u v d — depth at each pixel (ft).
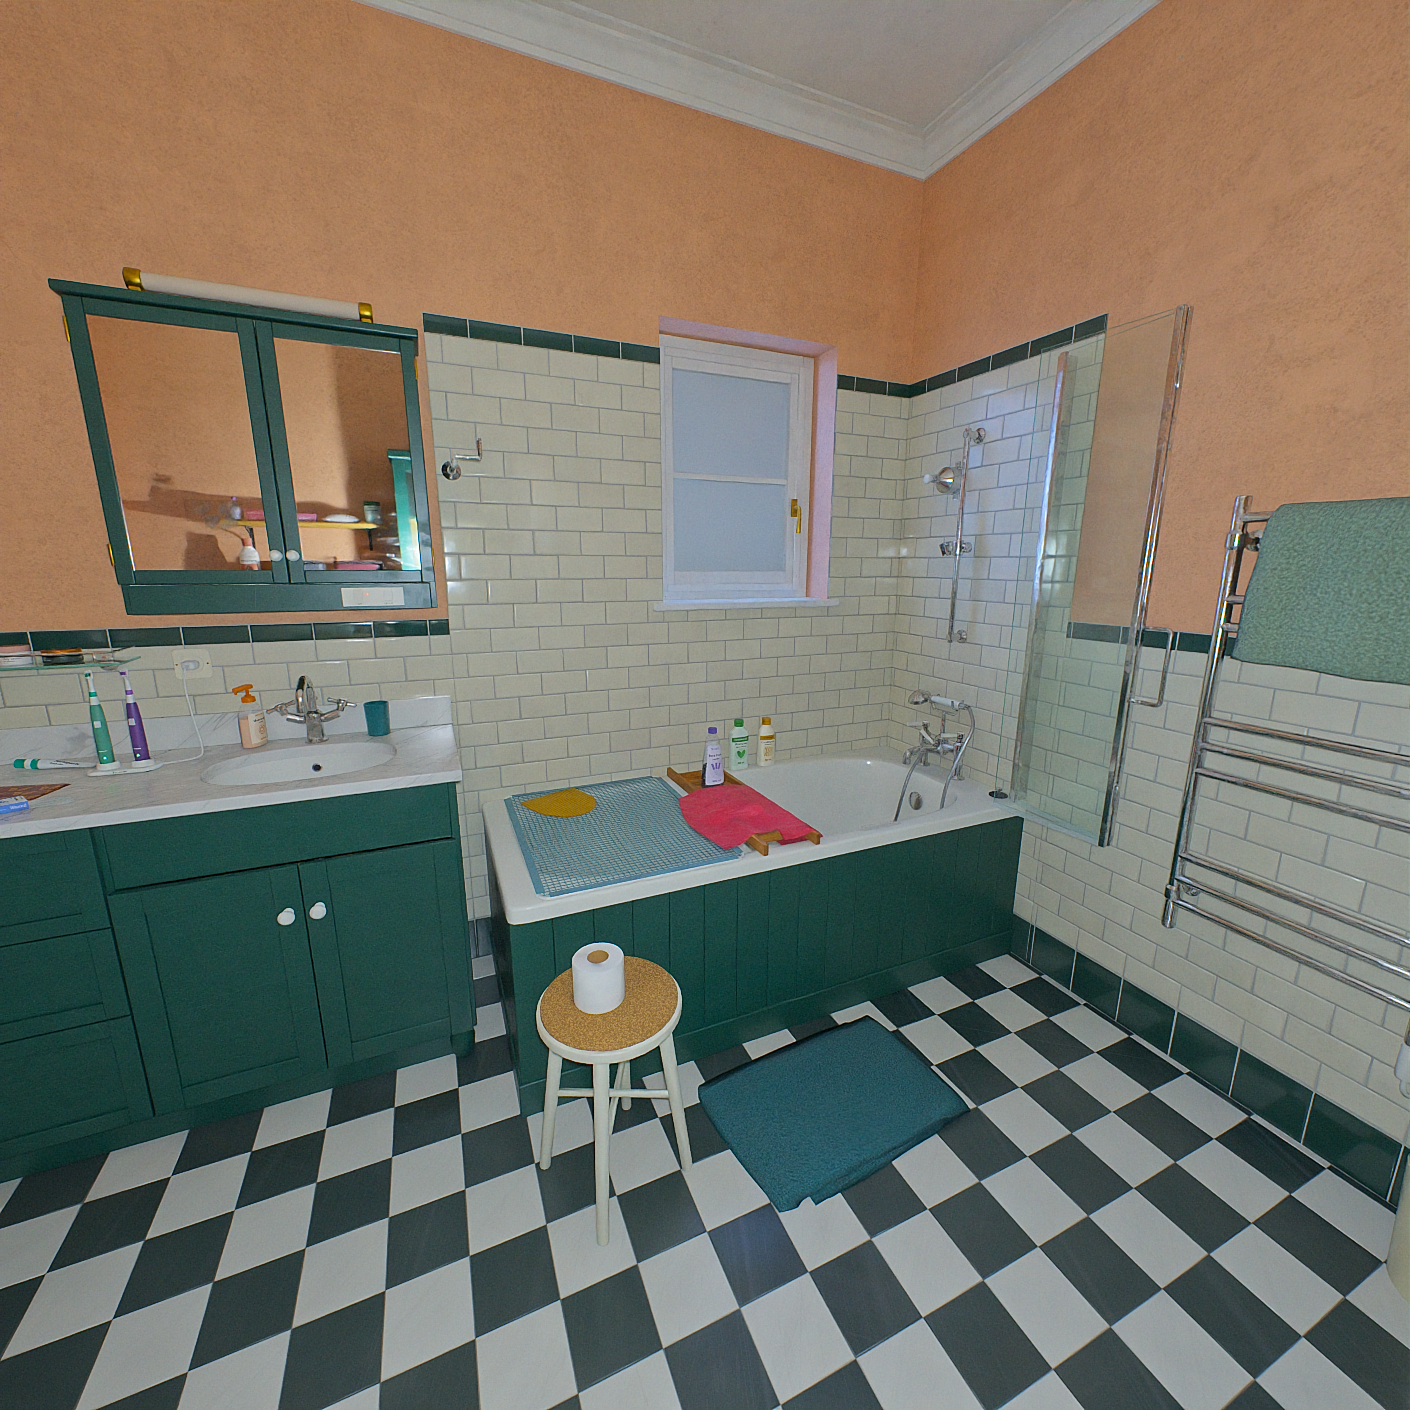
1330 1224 4.376
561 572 6.804
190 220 5.090
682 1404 3.428
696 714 7.812
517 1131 5.068
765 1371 3.570
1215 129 4.942
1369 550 4.038
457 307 5.959
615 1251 4.188
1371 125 4.161
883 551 8.476
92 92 4.733
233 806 4.531
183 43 4.877
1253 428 4.883
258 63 5.071
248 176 5.180
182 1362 3.600
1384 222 4.145
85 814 4.202
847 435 7.904
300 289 5.459
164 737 5.610
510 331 6.142
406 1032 5.411
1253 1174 4.734
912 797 7.936
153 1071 4.685
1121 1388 3.501
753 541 8.329
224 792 4.609
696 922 5.530
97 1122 4.603
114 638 5.380
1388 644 4.021
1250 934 4.912
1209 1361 3.621
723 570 8.235
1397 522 3.923
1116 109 5.593
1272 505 4.816
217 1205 4.478
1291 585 4.450
